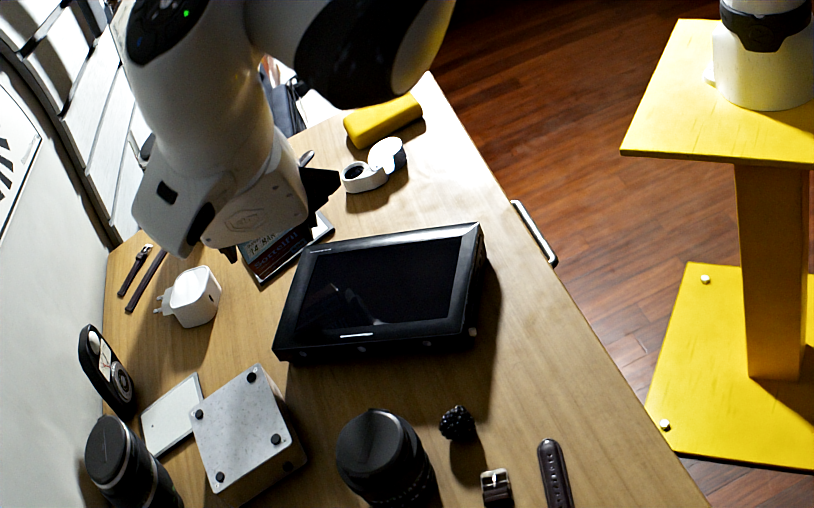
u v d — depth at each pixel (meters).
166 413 0.618
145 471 0.485
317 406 0.616
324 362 0.648
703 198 1.913
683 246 1.814
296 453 0.557
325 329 0.631
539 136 2.161
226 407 0.574
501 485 0.547
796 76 1.016
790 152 0.978
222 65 0.357
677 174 1.983
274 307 0.701
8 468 0.411
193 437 0.603
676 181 1.966
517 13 2.684
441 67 2.501
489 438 0.580
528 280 0.684
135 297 0.740
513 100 2.300
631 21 2.535
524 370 0.619
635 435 0.569
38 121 0.644
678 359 1.590
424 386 0.619
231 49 0.360
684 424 1.487
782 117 1.028
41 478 0.442
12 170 0.552
